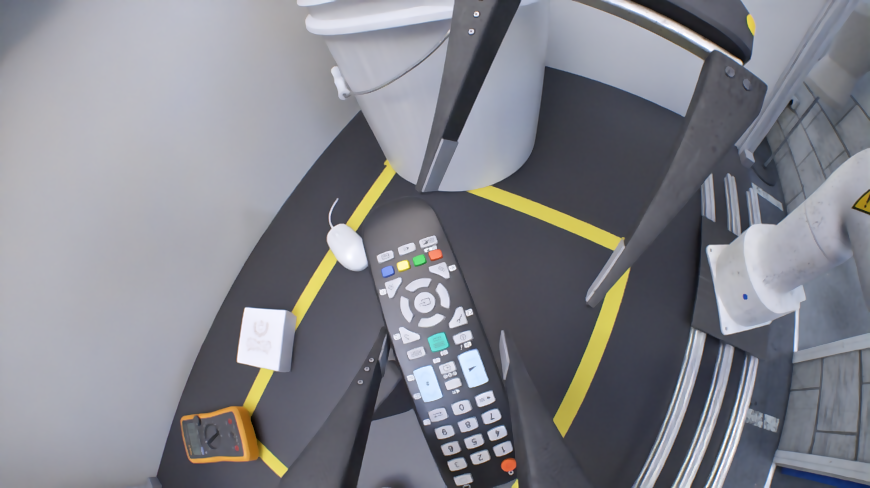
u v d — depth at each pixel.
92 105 0.141
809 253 0.116
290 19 0.331
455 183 0.416
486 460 0.130
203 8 0.205
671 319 0.297
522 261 0.375
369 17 0.193
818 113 0.596
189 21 0.200
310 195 0.495
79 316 0.182
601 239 0.364
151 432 0.301
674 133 0.416
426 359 0.152
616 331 0.311
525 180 0.426
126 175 0.219
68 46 0.083
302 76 0.414
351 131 0.549
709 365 0.253
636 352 0.294
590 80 0.508
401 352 0.155
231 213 0.405
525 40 0.233
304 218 0.475
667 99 0.427
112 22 0.113
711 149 0.063
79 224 0.170
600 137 0.438
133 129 0.206
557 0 0.387
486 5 0.093
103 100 0.151
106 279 0.221
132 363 0.272
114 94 0.162
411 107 0.294
